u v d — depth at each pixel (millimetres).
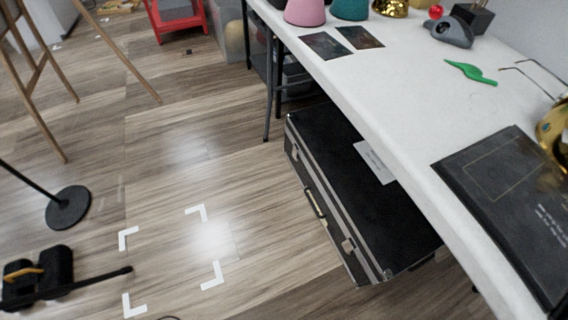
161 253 894
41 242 881
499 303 204
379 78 401
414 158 295
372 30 520
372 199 748
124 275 834
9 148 1189
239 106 1426
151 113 1377
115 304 770
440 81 405
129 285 814
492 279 210
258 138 1272
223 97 1475
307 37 482
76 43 1956
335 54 442
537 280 187
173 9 1796
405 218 708
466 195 252
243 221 988
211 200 1043
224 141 1254
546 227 221
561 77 454
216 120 1349
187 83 1561
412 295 816
